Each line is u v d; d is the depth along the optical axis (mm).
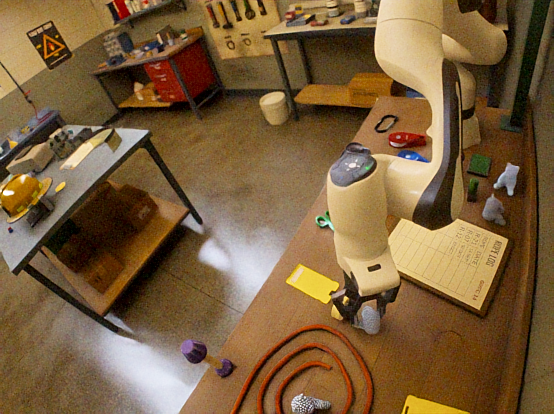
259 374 613
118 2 3234
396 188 442
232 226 2205
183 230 2322
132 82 4711
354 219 419
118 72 4447
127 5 3214
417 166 436
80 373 1653
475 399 455
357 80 2453
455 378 494
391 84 2277
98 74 4004
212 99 3939
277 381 593
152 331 1763
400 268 681
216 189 2556
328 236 819
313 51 2768
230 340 687
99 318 1696
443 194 393
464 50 666
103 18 3850
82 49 3842
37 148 1894
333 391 550
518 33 1319
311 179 2315
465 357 513
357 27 1905
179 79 3177
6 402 1605
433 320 587
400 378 529
